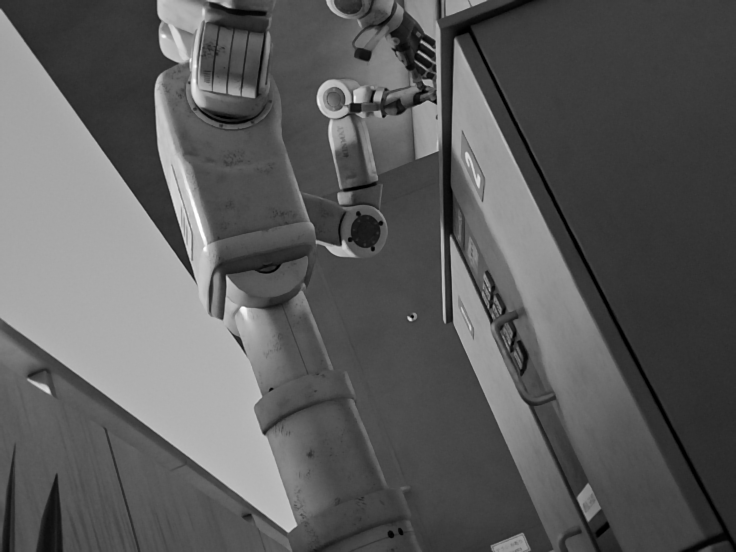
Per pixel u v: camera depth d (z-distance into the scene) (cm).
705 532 80.4
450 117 112.6
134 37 322.6
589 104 93.5
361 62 381.4
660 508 89.3
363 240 155.1
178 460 252.1
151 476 201.5
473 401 312.5
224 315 128.7
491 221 111.5
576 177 91.1
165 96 127.1
